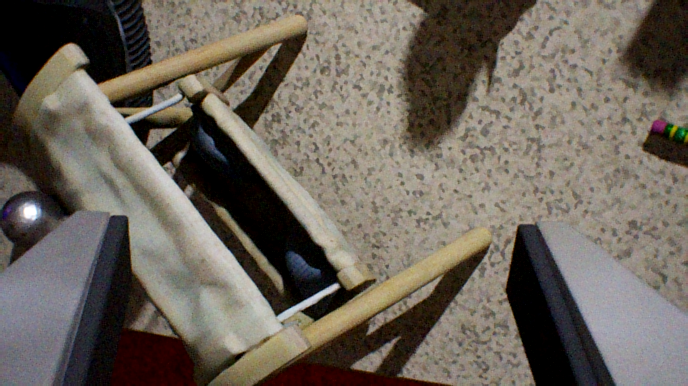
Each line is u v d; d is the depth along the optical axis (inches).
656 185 17.73
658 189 17.73
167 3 23.13
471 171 19.82
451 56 19.38
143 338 72.87
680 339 3.71
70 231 4.30
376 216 21.41
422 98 20.00
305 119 21.78
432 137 20.12
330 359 23.24
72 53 16.13
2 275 3.92
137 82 18.54
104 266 4.12
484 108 19.29
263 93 22.24
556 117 18.49
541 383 4.09
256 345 15.43
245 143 18.99
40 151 17.33
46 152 17.14
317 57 21.16
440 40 19.42
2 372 3.32
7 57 23.51
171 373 72.18
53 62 16.26
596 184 18.40
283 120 22.12
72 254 4.11
